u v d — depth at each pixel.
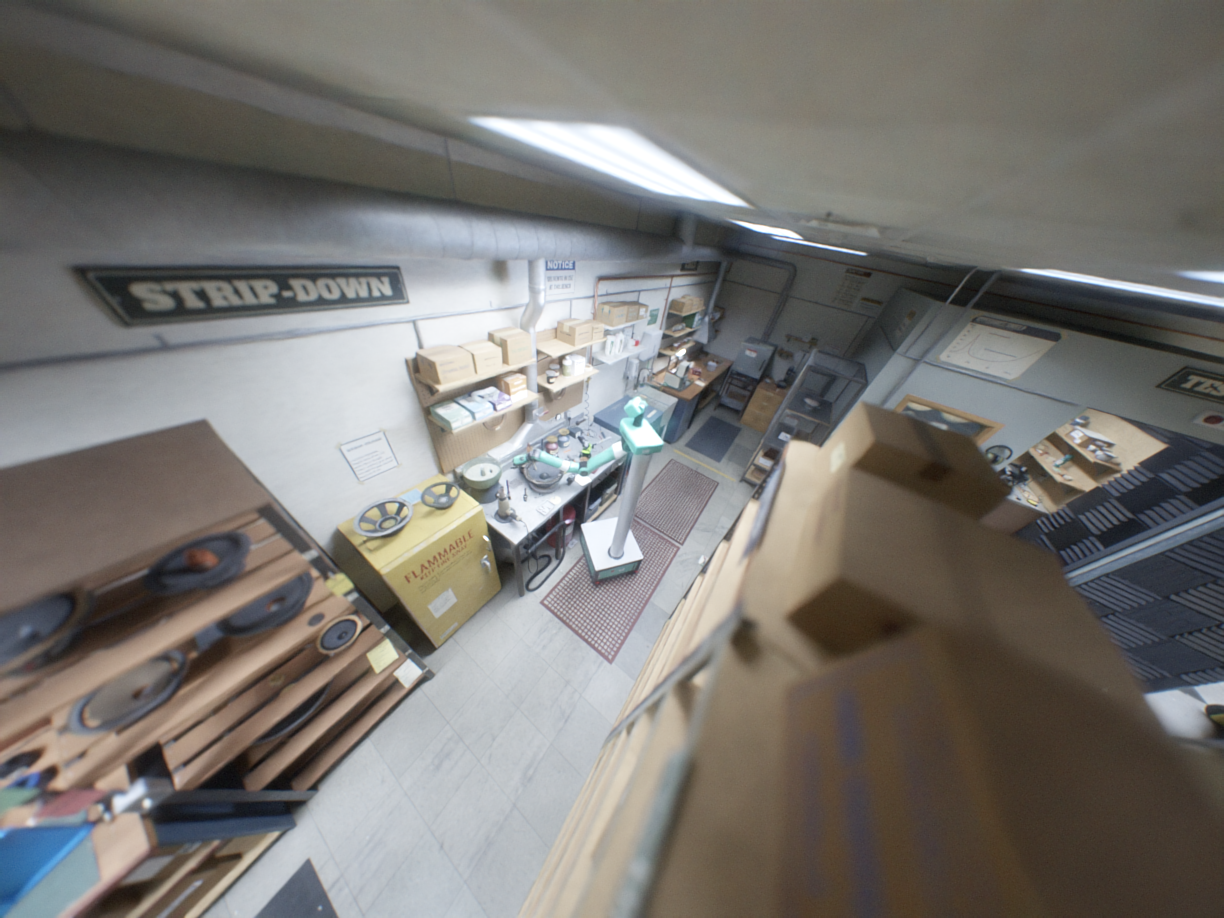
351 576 1.808
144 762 1.092
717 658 0.536
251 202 0.755
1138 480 2.706
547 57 0.372
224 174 0.723
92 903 0.833
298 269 1.052
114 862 0.873
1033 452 3.610
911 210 0.807
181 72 0.747
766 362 4.816
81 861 0.865
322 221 0.864
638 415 1.833
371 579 1.939
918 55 0.245
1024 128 0.321
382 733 1.768
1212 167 0.320
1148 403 2.036
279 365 1.132
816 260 4.350
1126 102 0.252
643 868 0.343
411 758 1.710
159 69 0.725
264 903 1.315
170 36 0.603
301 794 1.470
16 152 0.539
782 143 0.505
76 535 0.674
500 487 2.124
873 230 1.513
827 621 0.536
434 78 0.532
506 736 1.841
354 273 1.177
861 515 0.598
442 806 1.596
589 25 0.295
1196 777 0.232
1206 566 2.176
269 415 1.174
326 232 0.882
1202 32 0.182
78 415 0.846
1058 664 0.416
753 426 5.441
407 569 1.524
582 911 0.516
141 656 0.761
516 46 0.365
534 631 2.316
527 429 2.345
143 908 1.027
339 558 1.691
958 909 0.198
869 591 0.464
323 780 1.600
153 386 0.926
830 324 4.612
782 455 1.160
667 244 2.496
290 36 0.475
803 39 0.254
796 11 0.226
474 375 1.609
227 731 1.256
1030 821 0.197
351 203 0.905
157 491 0.785
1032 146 0.352
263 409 1.152
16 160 0.540
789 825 0.360
